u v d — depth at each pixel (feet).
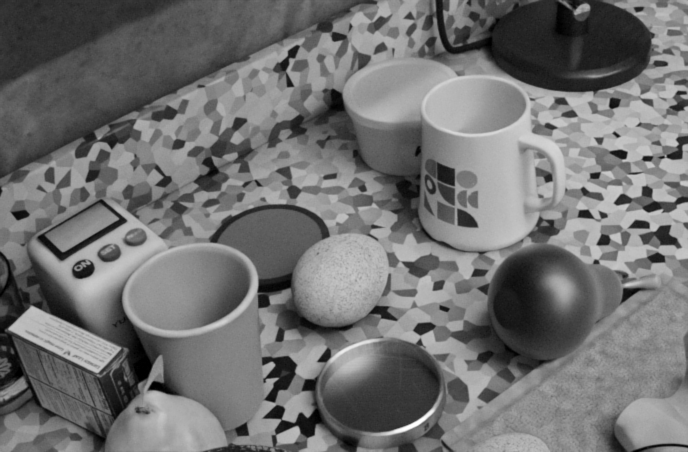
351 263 2.268
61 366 2.074
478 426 2.108
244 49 2.816
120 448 1.941
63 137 2.586
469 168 2.381
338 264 2.260
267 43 2.855
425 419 2.096
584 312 2.105
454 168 2.396
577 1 3.025
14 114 2.464
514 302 2.125
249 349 2.069
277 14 2.828
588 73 2.970
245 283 2.110
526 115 2.368
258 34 2.821
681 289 2.338
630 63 2.995
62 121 2.562
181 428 1.938
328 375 2.243
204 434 1.969
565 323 2.095
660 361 2.184
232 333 1.992
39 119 2.516
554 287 2.092
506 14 3.273
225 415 2.134
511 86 2.472
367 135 2.720
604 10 3.217
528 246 2.191
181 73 2.723
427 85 2.751
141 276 2.093
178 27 2.647
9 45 2.367
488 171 2.383
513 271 2.143
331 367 2.245
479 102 2.557
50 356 2.076
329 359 2.245
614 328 2.271
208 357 1.998
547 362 2.219
